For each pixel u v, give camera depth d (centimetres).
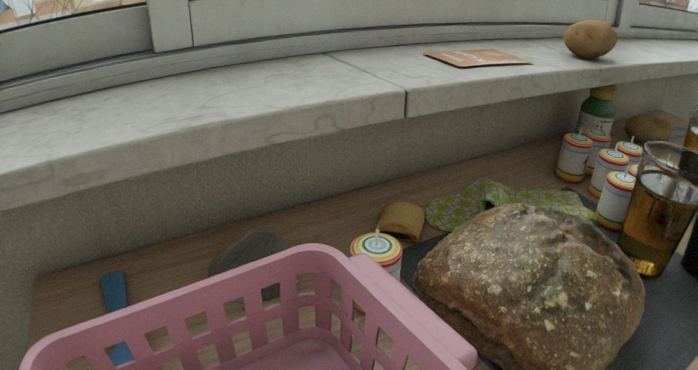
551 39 65.4
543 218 29.2
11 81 37.7
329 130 34.8
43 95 36.3
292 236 43.4
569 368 24.1
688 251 36.7
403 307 24.4
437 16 55.6
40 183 25.2
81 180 26.7
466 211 46.9
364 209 47.8
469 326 30.0
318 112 33.5
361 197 50.0
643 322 31.9
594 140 52.9
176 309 24.8
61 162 25.5
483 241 30.0
